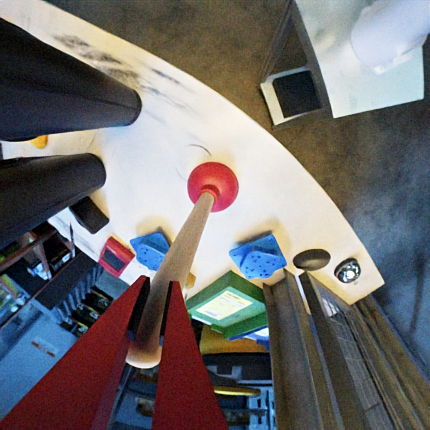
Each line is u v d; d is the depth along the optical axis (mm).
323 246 332
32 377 1066
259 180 278
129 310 52
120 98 164
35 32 135
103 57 177
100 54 175
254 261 311
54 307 981
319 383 145
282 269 379
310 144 1069
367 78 254
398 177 1027
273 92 815
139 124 245
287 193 283
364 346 304
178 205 321
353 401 111
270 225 320
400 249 1422
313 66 293
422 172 936
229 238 347
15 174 118
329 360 180
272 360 223
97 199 337
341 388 134
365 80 258
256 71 857
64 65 75
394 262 1539
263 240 306
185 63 864
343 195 1225
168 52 819
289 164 256
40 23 128
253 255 303
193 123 240
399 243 1380
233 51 795
